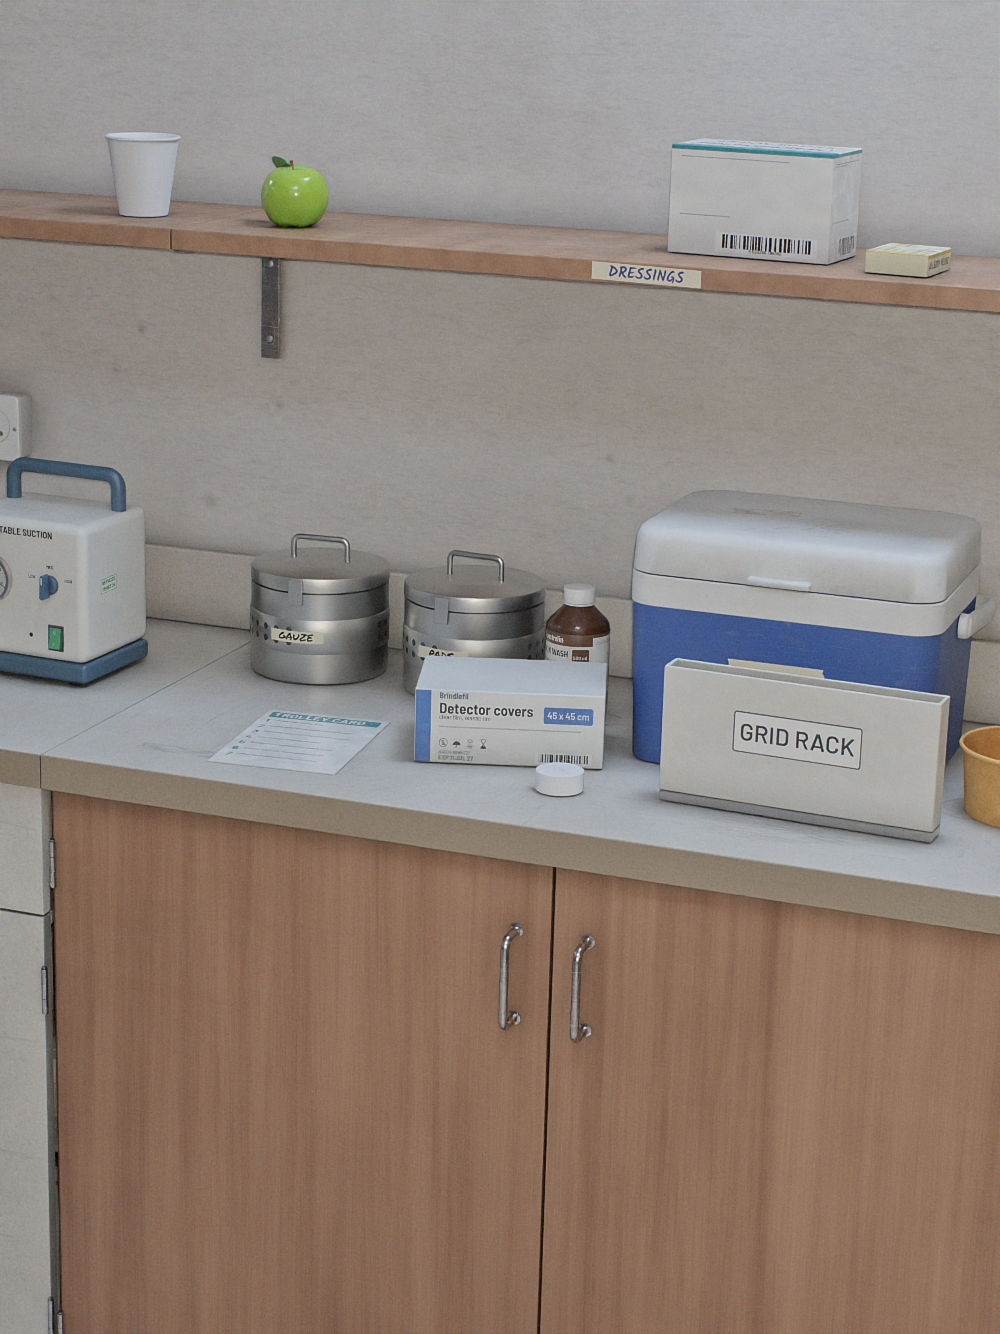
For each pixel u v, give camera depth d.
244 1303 3.111
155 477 3.557
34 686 3.264
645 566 2.976
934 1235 2.785
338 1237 3.044
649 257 3.003
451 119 3.293
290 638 3.287
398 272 3.366
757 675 2.861
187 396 3.512
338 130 3.348
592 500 3.349
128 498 3.579
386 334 3.392
